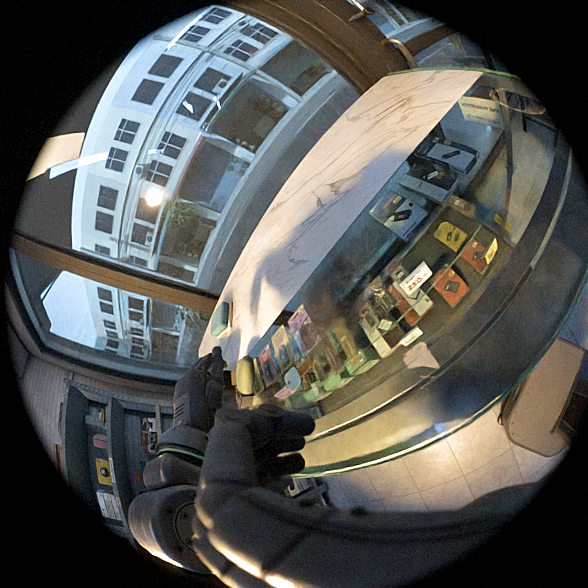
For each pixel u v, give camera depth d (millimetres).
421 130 130
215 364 189
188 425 111
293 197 316
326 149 277
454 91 79
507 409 310
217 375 177
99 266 376
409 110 143
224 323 379
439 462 528
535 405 192
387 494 624
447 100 93
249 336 310
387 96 179
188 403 130
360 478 808
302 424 56
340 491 850
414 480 568
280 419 55
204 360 191
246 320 334
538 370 232
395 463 707
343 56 210
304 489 880
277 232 324
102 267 387
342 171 224
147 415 865
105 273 407
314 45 173
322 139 304
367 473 795
